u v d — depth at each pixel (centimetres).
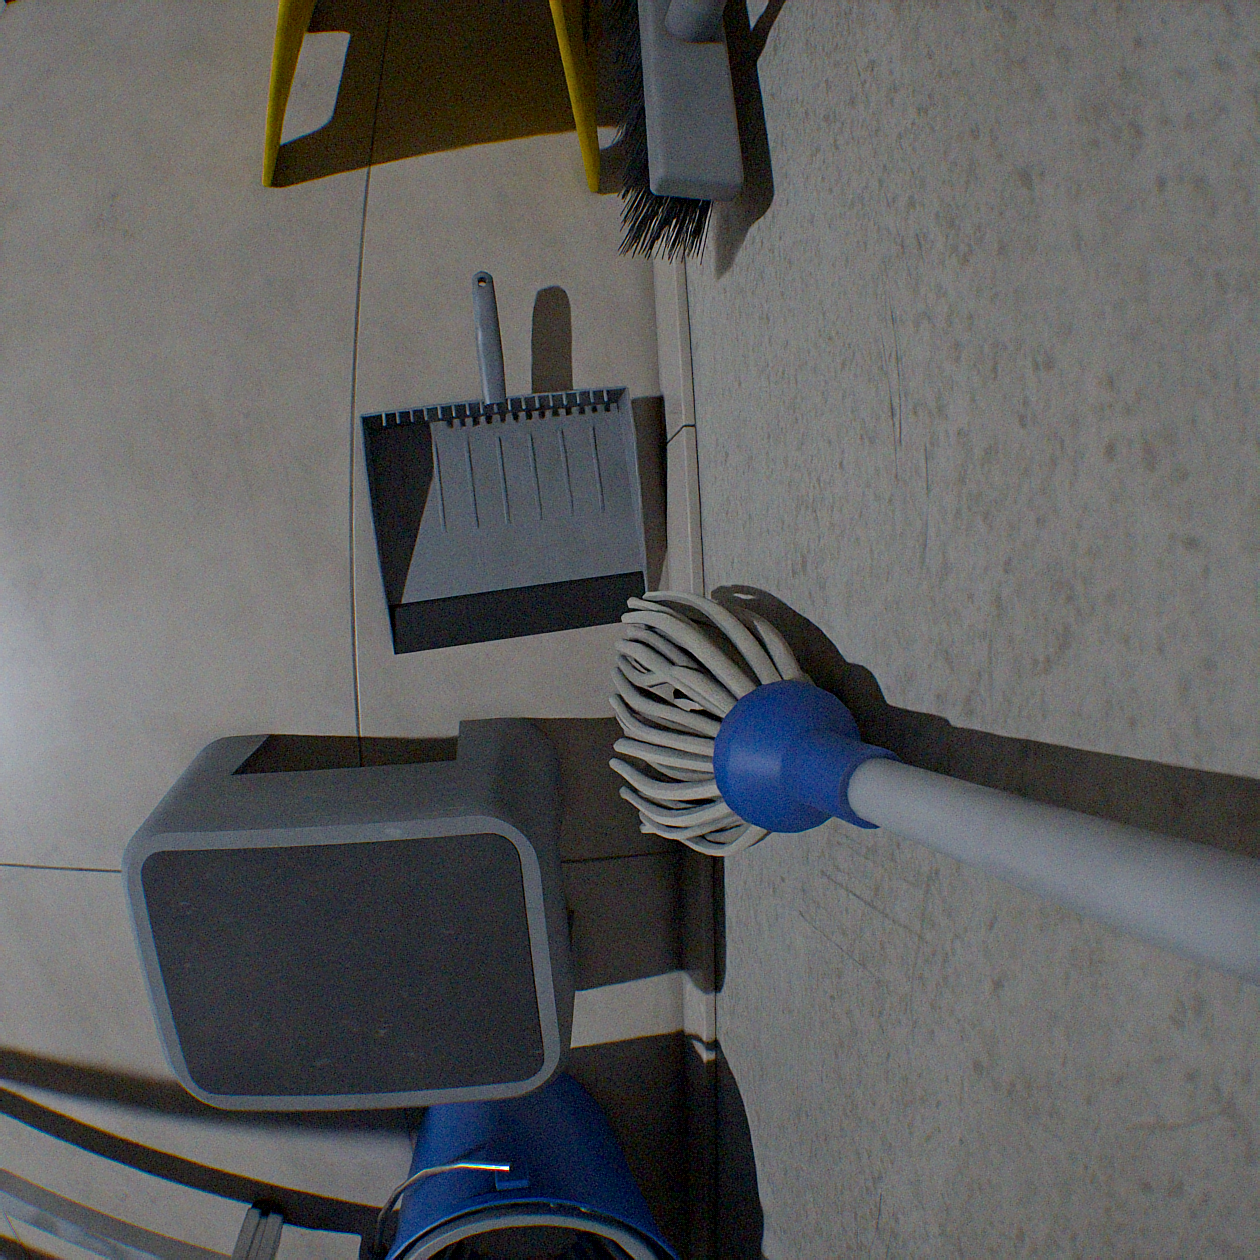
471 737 61.1
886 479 33.4
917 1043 30.2
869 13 28.6
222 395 62.9
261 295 63.7
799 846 44.6
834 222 35.8
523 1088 45.3
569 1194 42.5
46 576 58.9
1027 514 23.8
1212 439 15.8
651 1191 68.9
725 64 40.5
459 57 67.9
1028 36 19.1
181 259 62.0
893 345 31.6
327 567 64.7
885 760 24.5
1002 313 23.9
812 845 42.7
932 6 23.8
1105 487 20.0
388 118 66.3
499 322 68.3
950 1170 26.2
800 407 42.3
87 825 59.1
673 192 41.5
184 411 62.1
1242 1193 11.9
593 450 69.4
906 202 28.9
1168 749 17.8
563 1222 41.0
